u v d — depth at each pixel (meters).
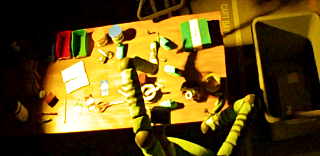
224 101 2.762
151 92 2.979
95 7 4.553
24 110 3.030
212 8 4.256
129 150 3.506
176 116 2.878
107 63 3.168
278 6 4.122
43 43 3.295
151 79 3.030
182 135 3.476
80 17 4.534
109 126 2.940
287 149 3.491
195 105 2.886
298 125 3.091
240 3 4.220
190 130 3.482
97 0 4.559
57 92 3.143
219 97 2.741
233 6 4.219
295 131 3.216
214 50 3.042
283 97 3.483
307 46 3.506
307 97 3.442
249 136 3.610
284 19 3.245
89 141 3.610
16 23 4.696
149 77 3.048
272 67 3.687
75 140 3.638
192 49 3.067
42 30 4.566
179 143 2.579
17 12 4.768
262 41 3.464
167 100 2.942
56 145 3.652
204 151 2.527
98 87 3.093
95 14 4.511
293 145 3.495
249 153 3.544
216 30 3.112
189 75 2.994
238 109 2.479
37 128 3.042
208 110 2.852
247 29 4.074
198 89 2.881
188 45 3.031
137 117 2.407
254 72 3.863
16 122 3.099
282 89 3.513
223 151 2.271
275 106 3.510
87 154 3.560
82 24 4.486
